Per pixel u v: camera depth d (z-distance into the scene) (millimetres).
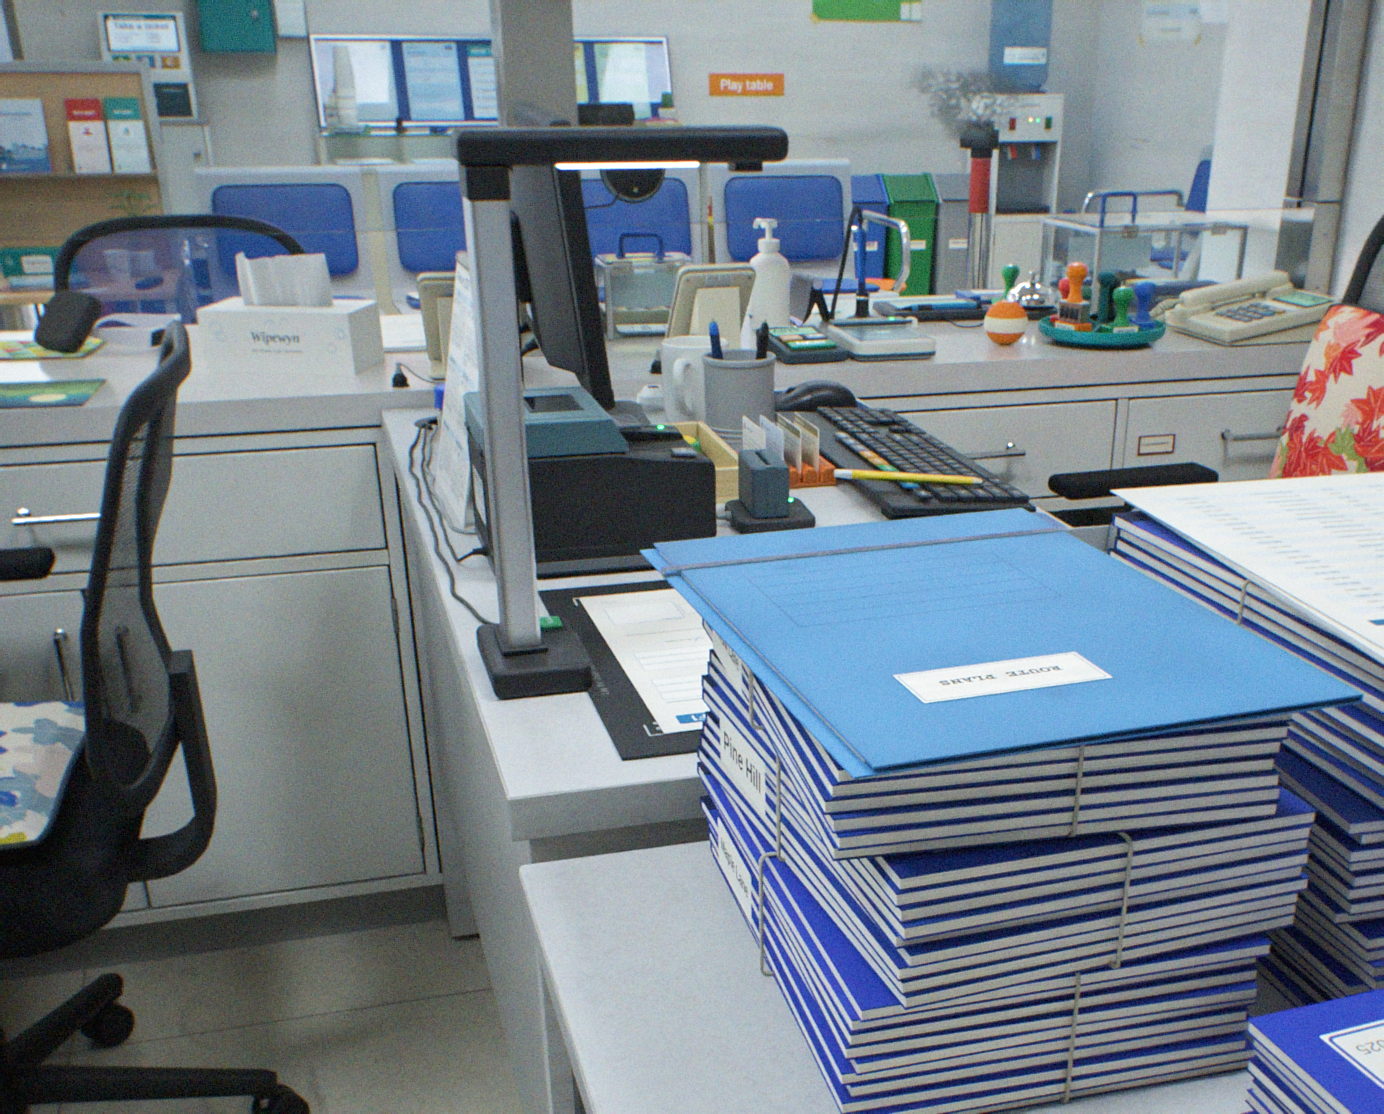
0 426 1856
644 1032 789
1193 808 683
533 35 2021
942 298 2716
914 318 2331
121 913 2172
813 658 708
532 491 1312
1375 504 926
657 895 915
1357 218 2429
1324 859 765
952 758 618
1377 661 727
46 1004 2147
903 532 891
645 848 1016
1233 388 2321
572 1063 794
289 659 2083
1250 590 813
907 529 896
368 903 2313
